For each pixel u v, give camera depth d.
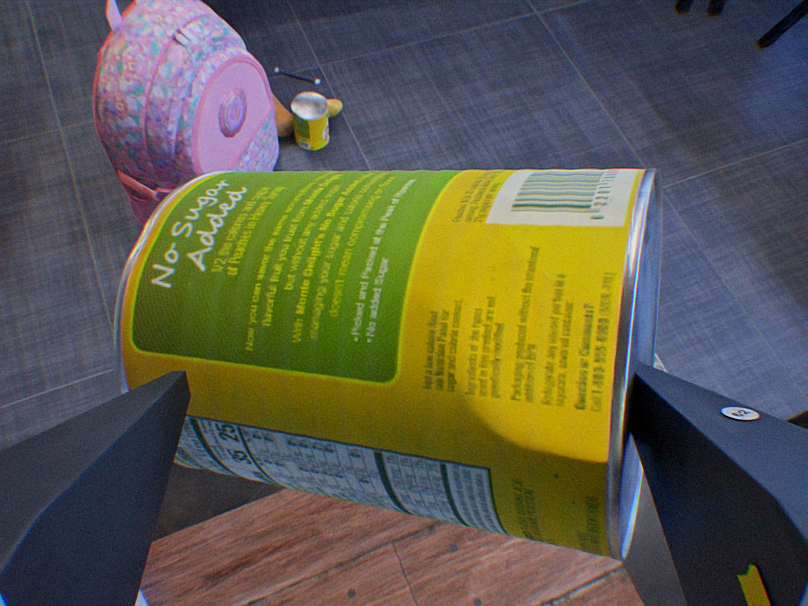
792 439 0.090
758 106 1.660
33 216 1.359
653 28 1.760
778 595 0.075
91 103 1.502
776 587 0.075
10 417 1.173
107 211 1.378
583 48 1.705
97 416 0.104
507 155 1.527
